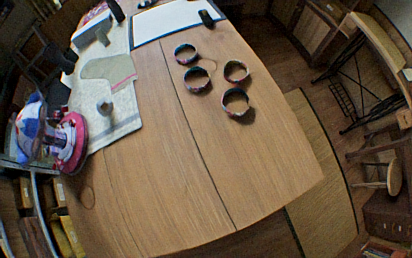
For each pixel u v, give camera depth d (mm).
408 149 418
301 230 876
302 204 937
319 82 1248
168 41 417
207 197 298
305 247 828
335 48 1061
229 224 282
